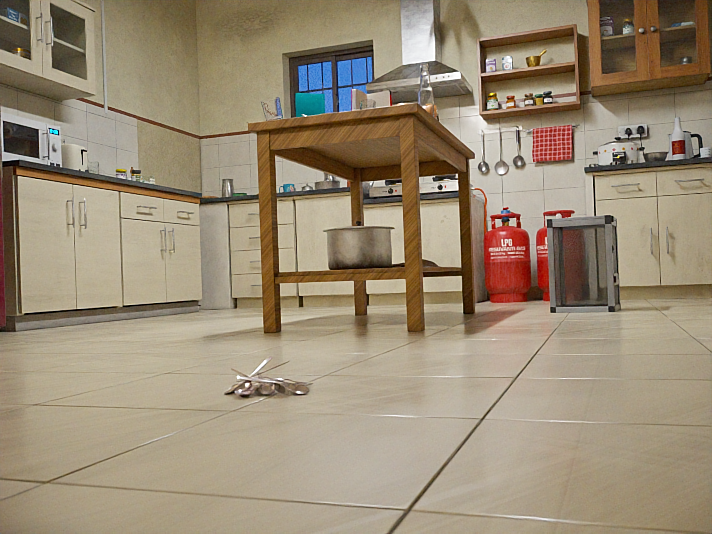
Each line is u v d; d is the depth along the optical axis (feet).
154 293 15.042
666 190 14.492
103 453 2.905
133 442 3.090
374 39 18.507
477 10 17.607
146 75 17.953
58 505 2.234
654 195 14.567
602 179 14.905
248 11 19.740
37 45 13.221
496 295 15.811
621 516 1.944
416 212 8.596
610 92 16.318
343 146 10.577
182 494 2.301
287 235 17.339
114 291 13.822
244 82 19.783
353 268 9.283
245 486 2.362
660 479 2.268
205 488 2.357
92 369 5.881
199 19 20.265
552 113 16.982
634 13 15.465
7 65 12.547
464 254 12.012
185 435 3.192
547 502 2.084
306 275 9.180
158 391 4.539
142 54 17.830
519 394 3.938
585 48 16.754
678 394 3.755
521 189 17.226
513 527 1.892
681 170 14.398
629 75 15.489
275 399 4.076
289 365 5.654
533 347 6.316
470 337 7.533
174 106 19.083
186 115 19.621
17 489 2.433
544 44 17.068
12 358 7.089
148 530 1.975
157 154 18.266
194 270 16.541
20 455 2.925
